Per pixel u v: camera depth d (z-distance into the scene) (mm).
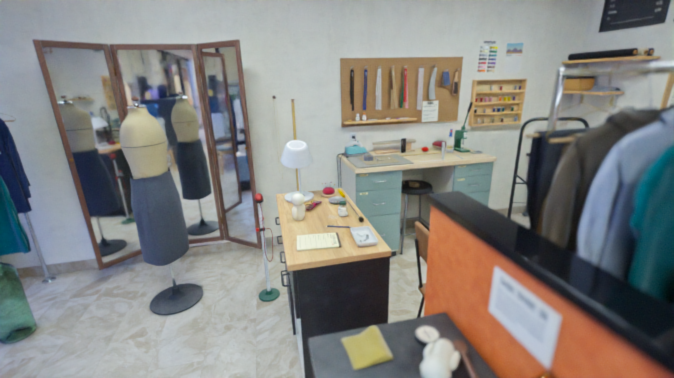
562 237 892
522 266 745
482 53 3253
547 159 1050
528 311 756
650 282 779
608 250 818
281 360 1965
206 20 2638
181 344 2105
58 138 2647
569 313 654
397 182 2793
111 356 2026
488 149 3608
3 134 2245
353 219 1779
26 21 2383
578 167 850
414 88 3181
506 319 832
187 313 2388
